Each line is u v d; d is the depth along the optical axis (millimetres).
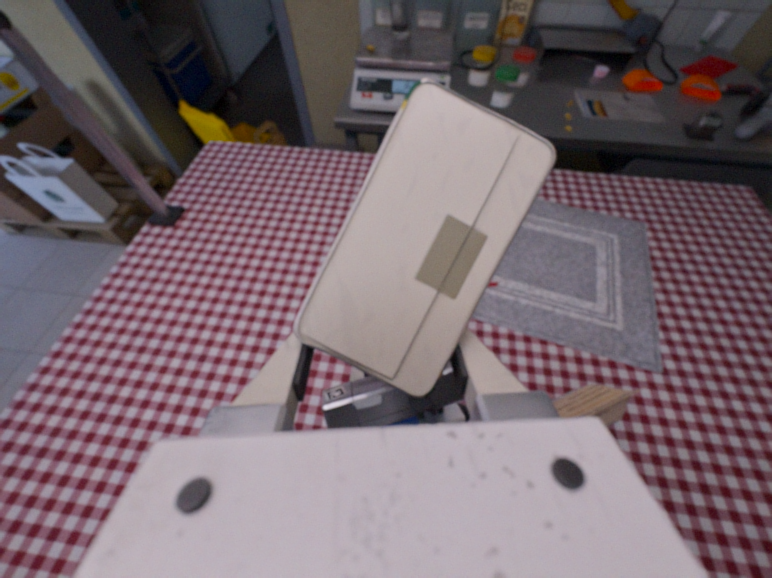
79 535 397
